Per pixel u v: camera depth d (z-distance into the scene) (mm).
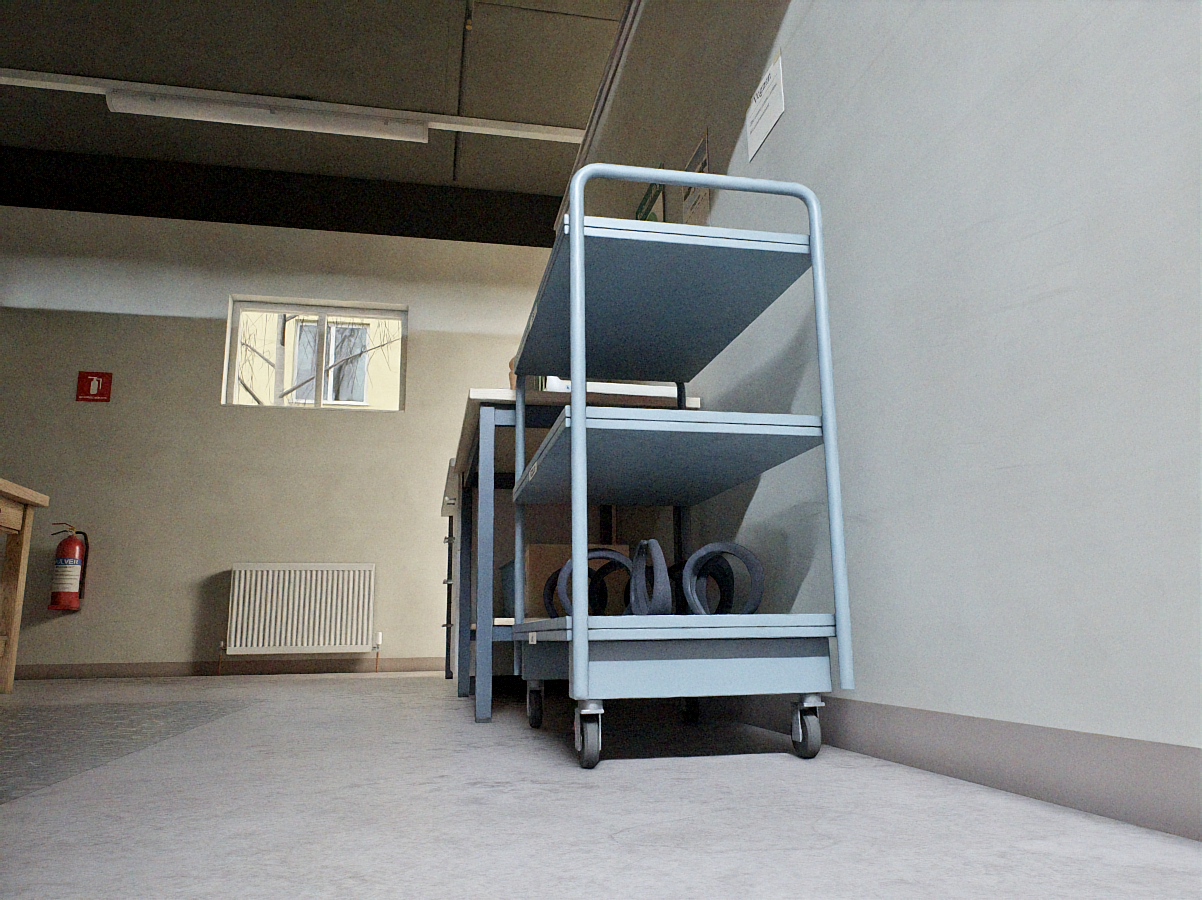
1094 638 998
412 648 5713
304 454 5820
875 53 1531
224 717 2424
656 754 1541
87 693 3696
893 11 1475
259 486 5720
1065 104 1067
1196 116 884
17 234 5727
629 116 3438
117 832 967
